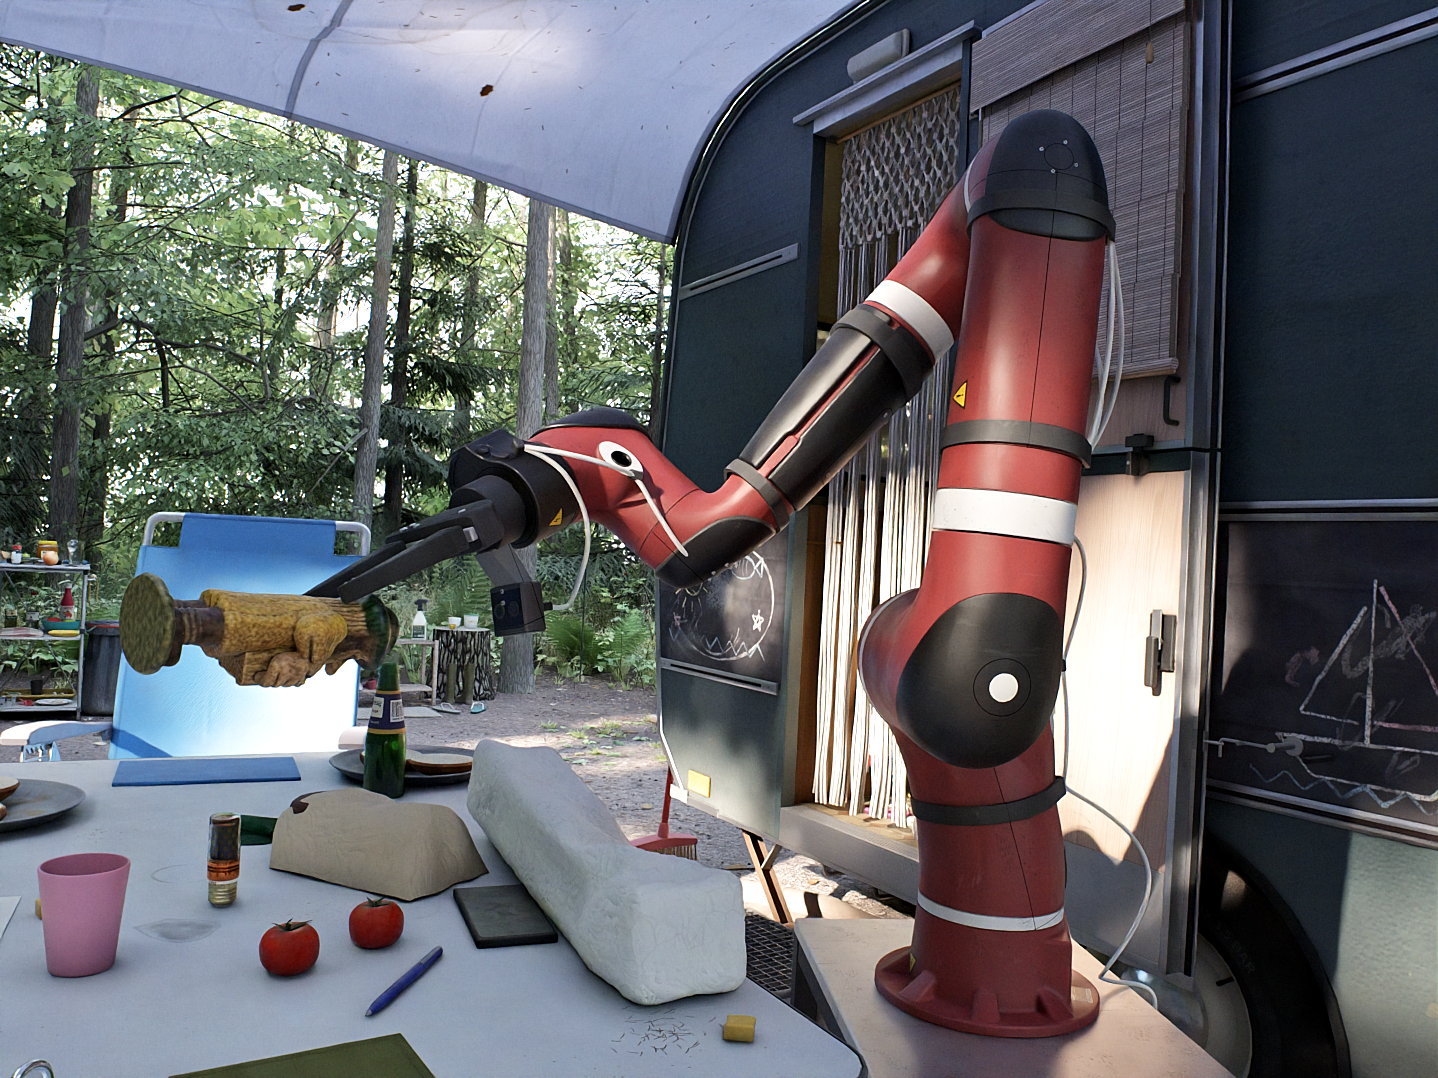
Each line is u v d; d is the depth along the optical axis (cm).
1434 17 146.2
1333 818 153.6
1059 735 188.9
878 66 250.6
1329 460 157.6
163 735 238.4
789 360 280.2
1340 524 155.7
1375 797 149.2
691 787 309.9
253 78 254.6
